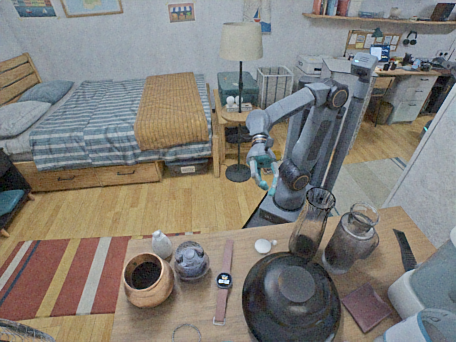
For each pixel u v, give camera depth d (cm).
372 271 55.6
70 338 110.1
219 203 186.9
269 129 79.5
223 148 216.4
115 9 214.7
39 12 205.6
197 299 51.3
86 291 128.8
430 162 69.9
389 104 283.7
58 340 109.3
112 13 215.8
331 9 223.0
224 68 273.6
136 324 46.6
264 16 233.7
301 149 95.6
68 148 162.5
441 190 66.7
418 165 74.7
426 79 249.5
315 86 78.9
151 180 201.3
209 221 173.1
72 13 210.2
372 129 281.0
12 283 130.7
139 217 174.9
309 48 269.6
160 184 203.4
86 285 131.6
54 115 182.4
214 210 181.3
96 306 122.5
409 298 44.0
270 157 70.4
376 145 252.7
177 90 221.3
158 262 49.9
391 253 59.4
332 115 86.5
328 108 83.5
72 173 183.9
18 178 171.1
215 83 284.3
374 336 44.4
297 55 267.5
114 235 161.5
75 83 255.5
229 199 190.3
